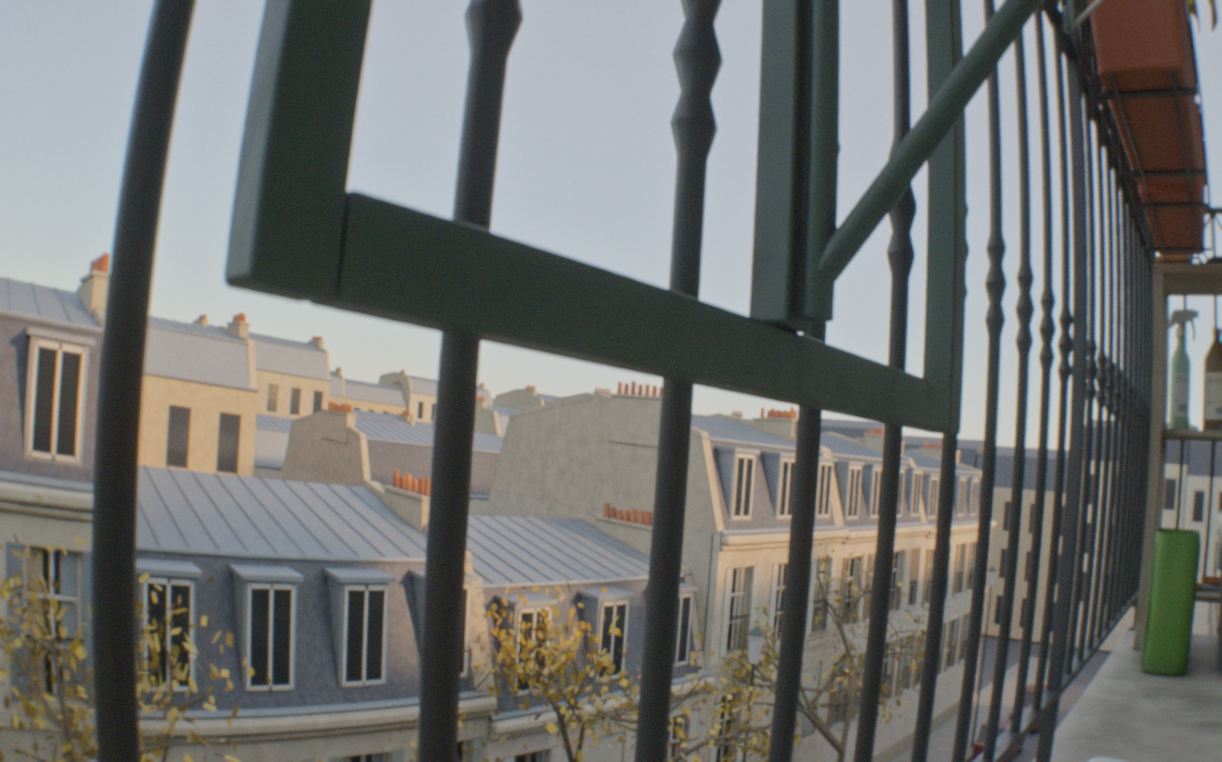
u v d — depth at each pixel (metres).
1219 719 1.098
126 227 0.180
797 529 0.425
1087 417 1.100
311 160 0.179
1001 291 0.683
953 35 0.490
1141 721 1.165
